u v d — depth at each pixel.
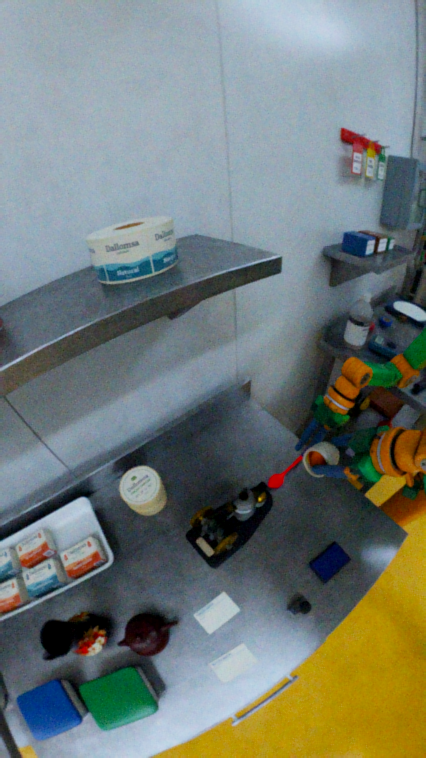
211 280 0.296
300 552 0.487
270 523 0.547
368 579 0.413
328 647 0.766
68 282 0.343
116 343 0.522
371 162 0.608
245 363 0.849
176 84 0.270
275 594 0.426
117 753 0.160
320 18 0.235
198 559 0.496
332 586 0.419
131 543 0.524
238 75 0.300
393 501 0.816
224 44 0.241
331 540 0.496
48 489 0.598
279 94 0.364
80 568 0.437
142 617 0.371
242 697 0.268
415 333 0.998
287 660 0.318
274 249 0.646
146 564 0.487
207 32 0.213
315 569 0.445
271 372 0.987
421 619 0.741
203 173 0.414
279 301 0.782
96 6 0.112
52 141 0.238
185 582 0.457
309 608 0.347
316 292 0.886
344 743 0.376
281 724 0.511
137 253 0.279
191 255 0.362
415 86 0.514
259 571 0.467
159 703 0.258
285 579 0.447
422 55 0.402
